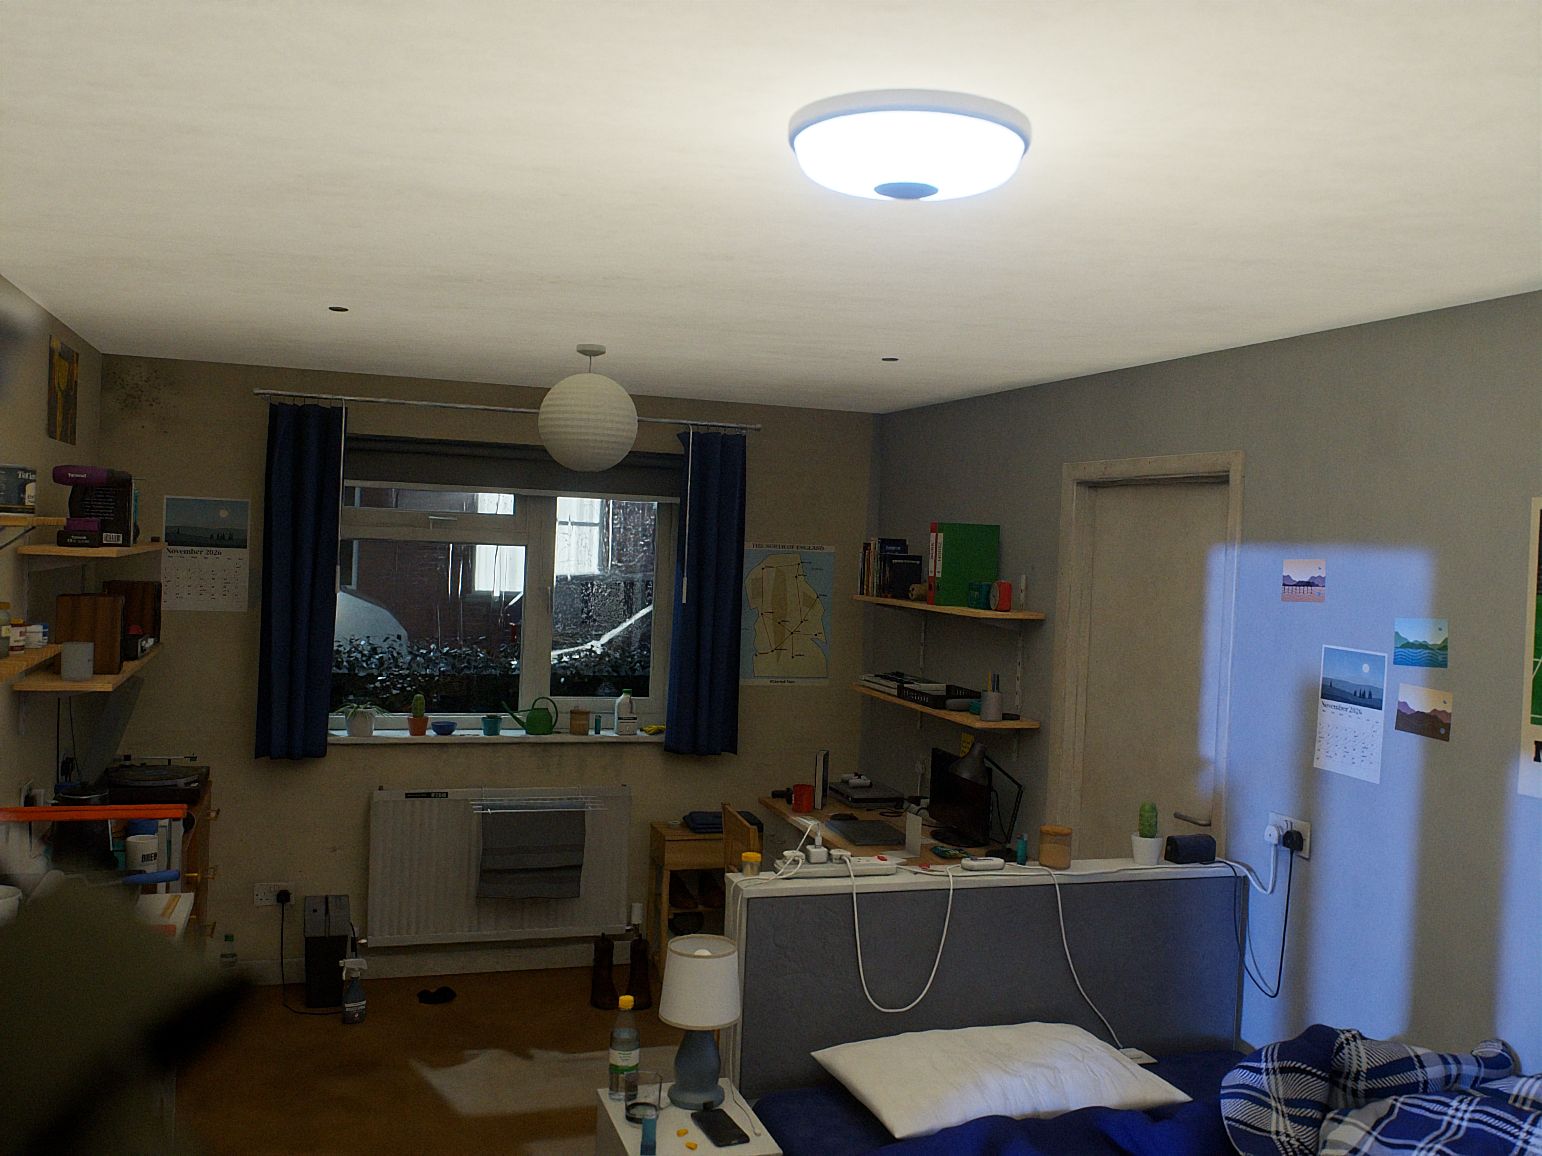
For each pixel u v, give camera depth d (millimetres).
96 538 3709
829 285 2989
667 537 5736
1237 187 2062
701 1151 2672
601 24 1514
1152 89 1646
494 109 1838
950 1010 3201
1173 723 3926
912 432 5553
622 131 1913
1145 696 4062
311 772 5152
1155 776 4000
